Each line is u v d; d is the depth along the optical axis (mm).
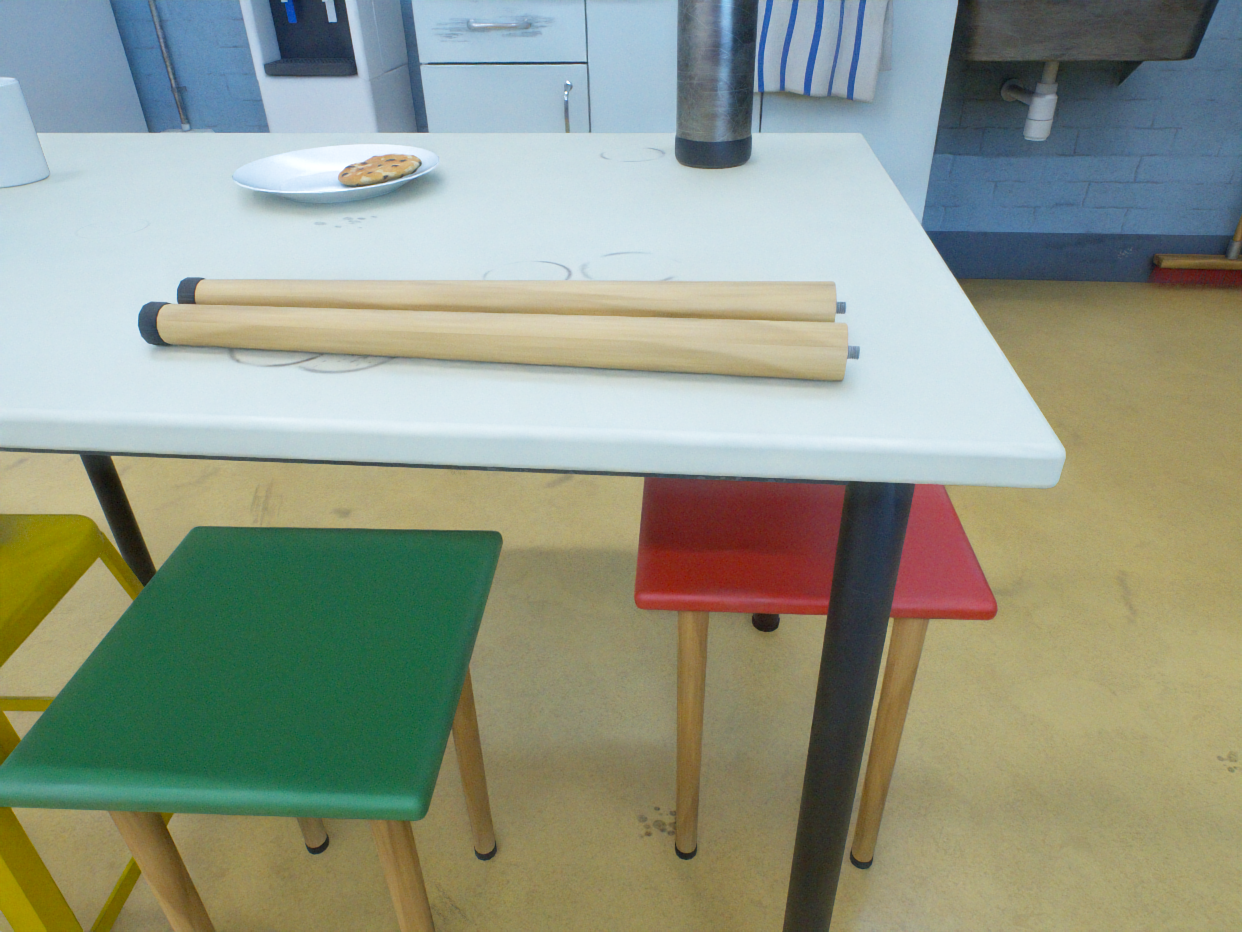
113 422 458
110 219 779
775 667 1295
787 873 1013
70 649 1359
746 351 462
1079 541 1542
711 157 885
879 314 553
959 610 744
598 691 1261
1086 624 1360
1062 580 1452
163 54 2598
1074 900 978
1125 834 1047
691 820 991
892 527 503
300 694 667
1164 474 1721
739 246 676
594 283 529
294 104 2270
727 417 441
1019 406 444
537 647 1341
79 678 687
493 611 1414
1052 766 1133
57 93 2305
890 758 910
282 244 705
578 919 971
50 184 896
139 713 654
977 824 1063
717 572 783
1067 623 1363
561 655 1325
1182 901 974
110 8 2484
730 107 862
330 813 588
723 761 1151
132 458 1857
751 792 1109
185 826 1083
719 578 776
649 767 1145
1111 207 2524
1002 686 1253
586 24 1929
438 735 632
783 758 1153
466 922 971
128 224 764
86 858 1048
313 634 725
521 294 529
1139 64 2236
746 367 467
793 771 1135
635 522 1619
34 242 724
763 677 1278
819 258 648
